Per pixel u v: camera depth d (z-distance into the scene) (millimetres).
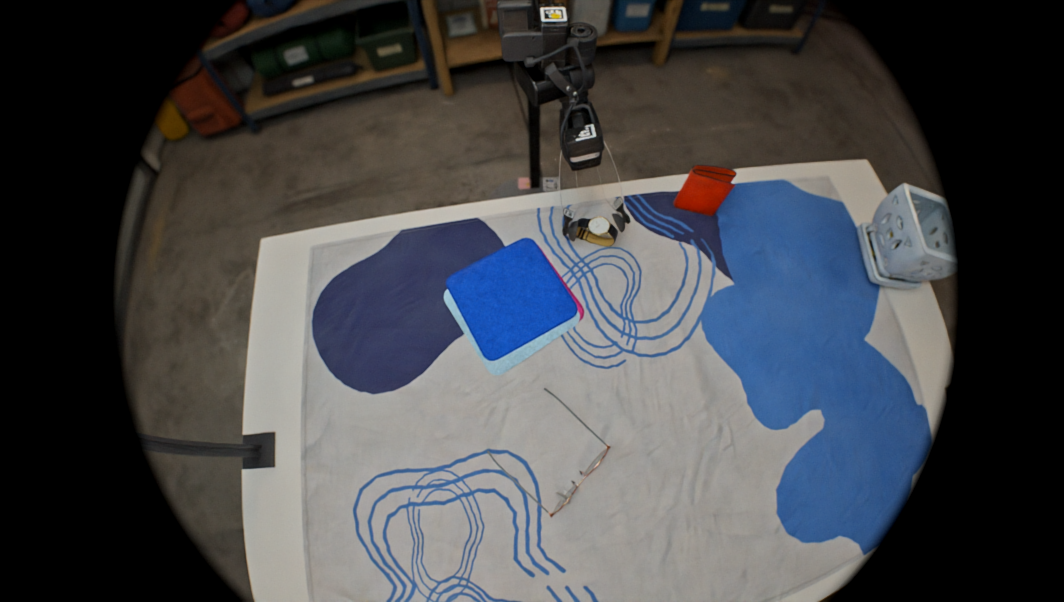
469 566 516
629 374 620
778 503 539
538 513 544
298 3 1379
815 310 658
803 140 1761
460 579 509
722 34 1884
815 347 632
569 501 540
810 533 519
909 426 571
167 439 381
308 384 616
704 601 491
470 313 653
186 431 1256
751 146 1738
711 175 647
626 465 568
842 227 725
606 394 608
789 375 615
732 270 685
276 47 1646
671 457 571
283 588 495
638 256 701
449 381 618
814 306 661
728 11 1774
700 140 1747
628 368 624
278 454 573
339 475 563
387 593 500
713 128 1778
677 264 694
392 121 1809
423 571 513
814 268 690
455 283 674
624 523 534
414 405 604
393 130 1786
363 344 642
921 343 630
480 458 574
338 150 1747
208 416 1281
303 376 621
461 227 727
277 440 582
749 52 2023
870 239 678
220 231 1589
